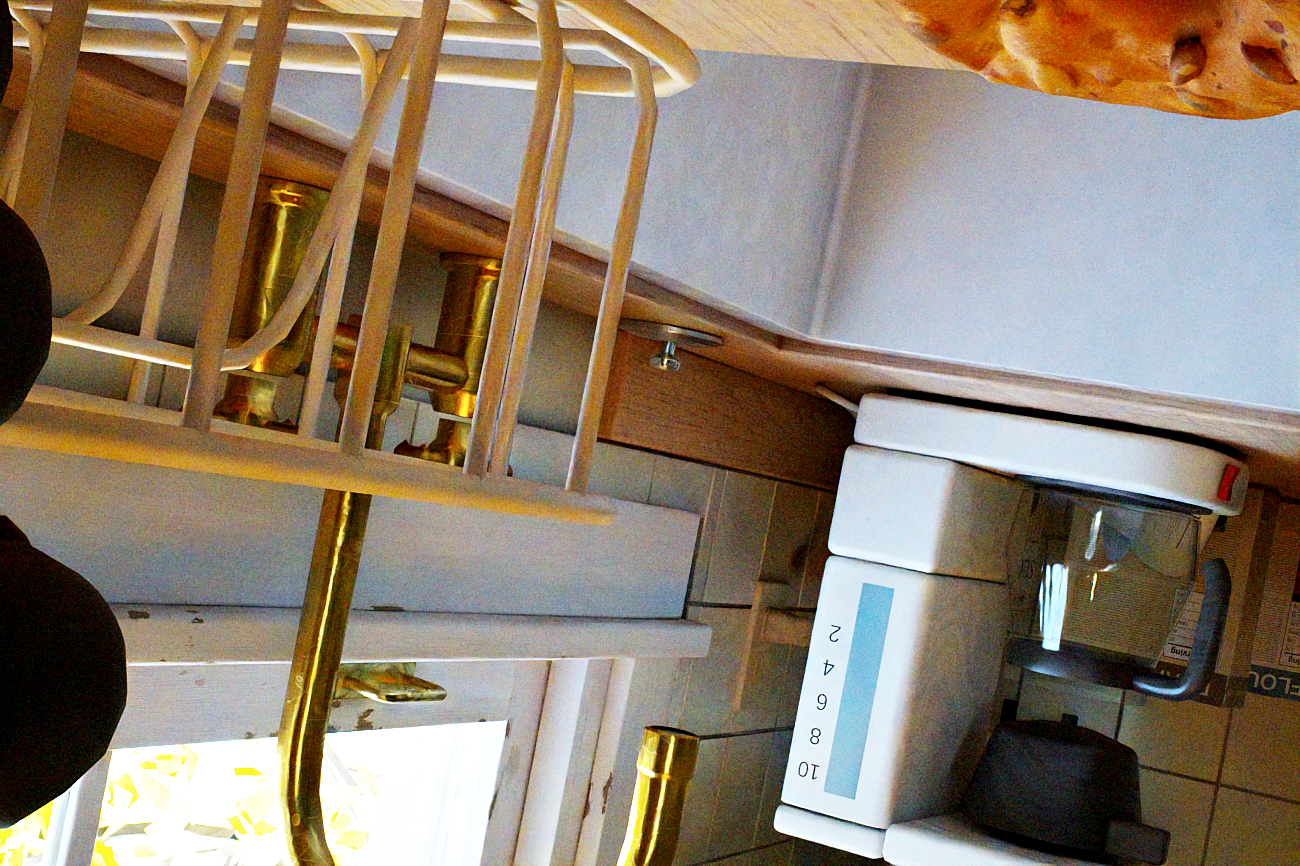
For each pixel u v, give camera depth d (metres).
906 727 1.313
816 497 1.705
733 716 1.611
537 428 1.217
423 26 0.271
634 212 0.332
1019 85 0.290
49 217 0.810
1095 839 1.287
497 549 1.176
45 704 0.087
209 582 0.924
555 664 1.366
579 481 0.331
